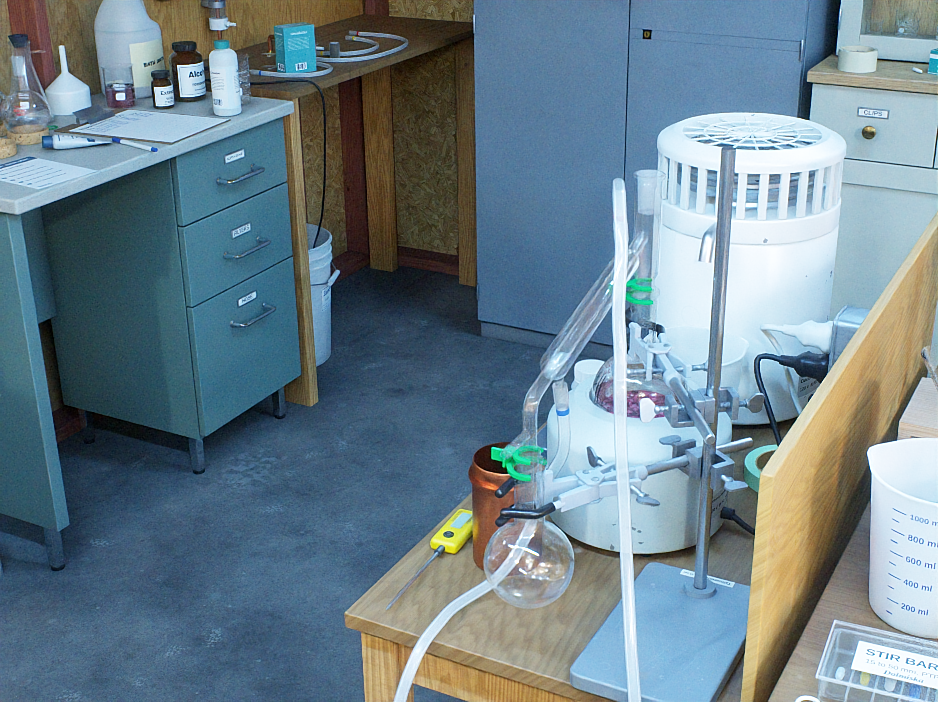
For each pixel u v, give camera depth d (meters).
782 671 1.212
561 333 3.837
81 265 3.137
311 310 3.491
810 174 1.666
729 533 1.446
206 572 2.836
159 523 3.025
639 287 1.360
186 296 3.012
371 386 3.689
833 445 1.235
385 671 1.336
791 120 1.677
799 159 1.531
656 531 1.378
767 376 1.633
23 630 2.650
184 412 3.153
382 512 3.058
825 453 1.206
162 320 3.075
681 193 1.589
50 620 2.681
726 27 3.280
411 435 3.412
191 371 3.091
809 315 1.623
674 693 1.165
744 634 1.243
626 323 1.374
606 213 3.626
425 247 4.622
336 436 3.413
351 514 3.052
